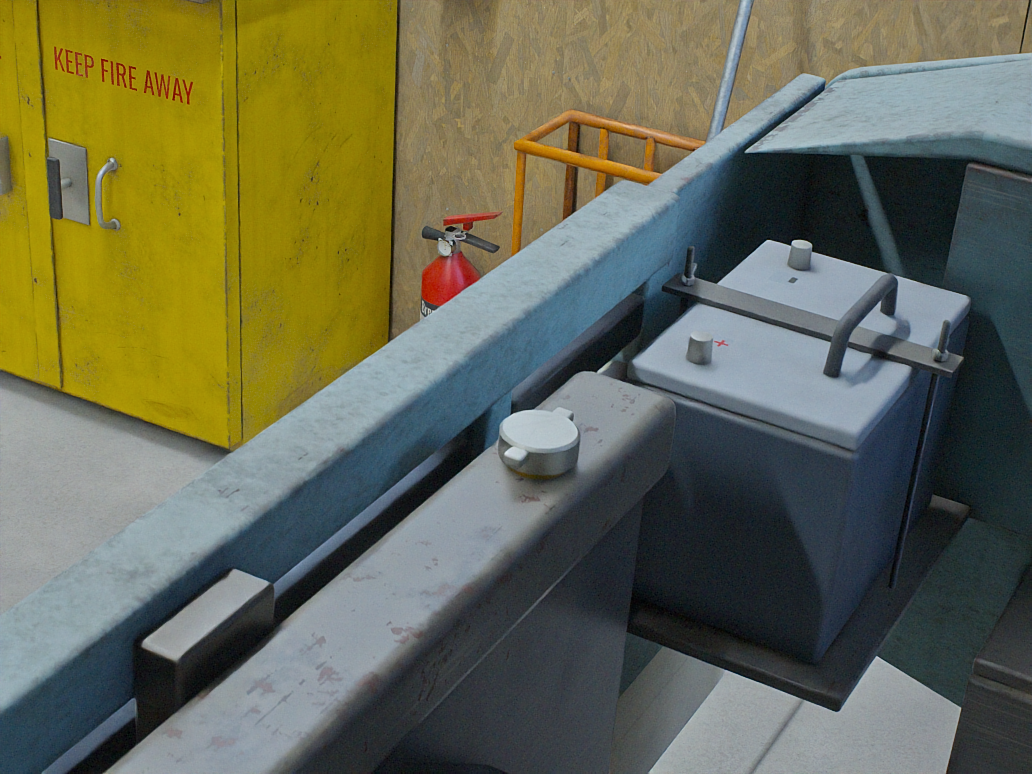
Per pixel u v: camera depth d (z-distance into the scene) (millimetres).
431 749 1038
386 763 989
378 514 1159
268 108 3124
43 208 3287
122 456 3369
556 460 1097
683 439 1317
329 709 911
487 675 1079
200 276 3179
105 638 895
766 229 1676
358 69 3339
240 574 967
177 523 977
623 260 1338
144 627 922
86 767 947
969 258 1462
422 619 979
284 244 3283
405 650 958
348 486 1068
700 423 1304
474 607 1008
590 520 1125
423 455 1143
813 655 1337
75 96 3155
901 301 1431
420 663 965
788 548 1310
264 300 3276
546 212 3441
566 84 3315
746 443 1293
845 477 1265
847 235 1753
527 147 3149
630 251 1345
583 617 1196
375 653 951
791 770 2712
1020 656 1391
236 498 1001
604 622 1236
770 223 1681
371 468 1087
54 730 879
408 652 958
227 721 897
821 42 3054
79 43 3104
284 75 3139
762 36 3100
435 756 1046
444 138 3486
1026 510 1524
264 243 3226
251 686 921
